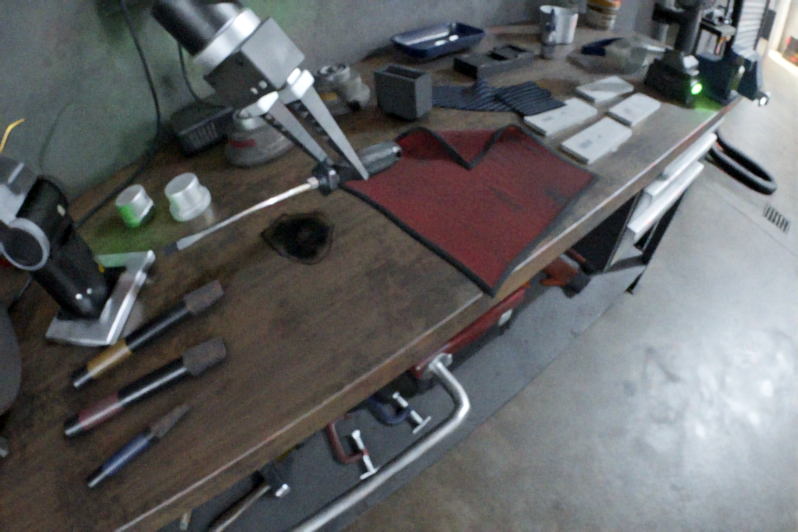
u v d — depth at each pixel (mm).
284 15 613
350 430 1001
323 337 341
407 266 390
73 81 431
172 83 560
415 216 434
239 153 523
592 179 468
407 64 742
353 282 380
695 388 1149
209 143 569
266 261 404
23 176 252
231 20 231
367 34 745
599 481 1000
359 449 967
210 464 265
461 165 494
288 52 256
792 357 1155
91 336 330
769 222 1672
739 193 1833
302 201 465
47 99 412
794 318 1270
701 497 908
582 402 1169
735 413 1063
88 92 462
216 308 366
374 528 962
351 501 304
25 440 257
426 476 1056
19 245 246
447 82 672
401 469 325
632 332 1320
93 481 235
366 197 460
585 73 706
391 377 348
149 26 471
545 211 431
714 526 838
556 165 488
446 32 823
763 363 1164
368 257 400
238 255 412
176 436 279
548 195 449
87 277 331
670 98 646
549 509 966
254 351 333
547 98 604
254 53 235
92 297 342
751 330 1265
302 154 536
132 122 550
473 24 891
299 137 337
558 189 456
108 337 329
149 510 235
